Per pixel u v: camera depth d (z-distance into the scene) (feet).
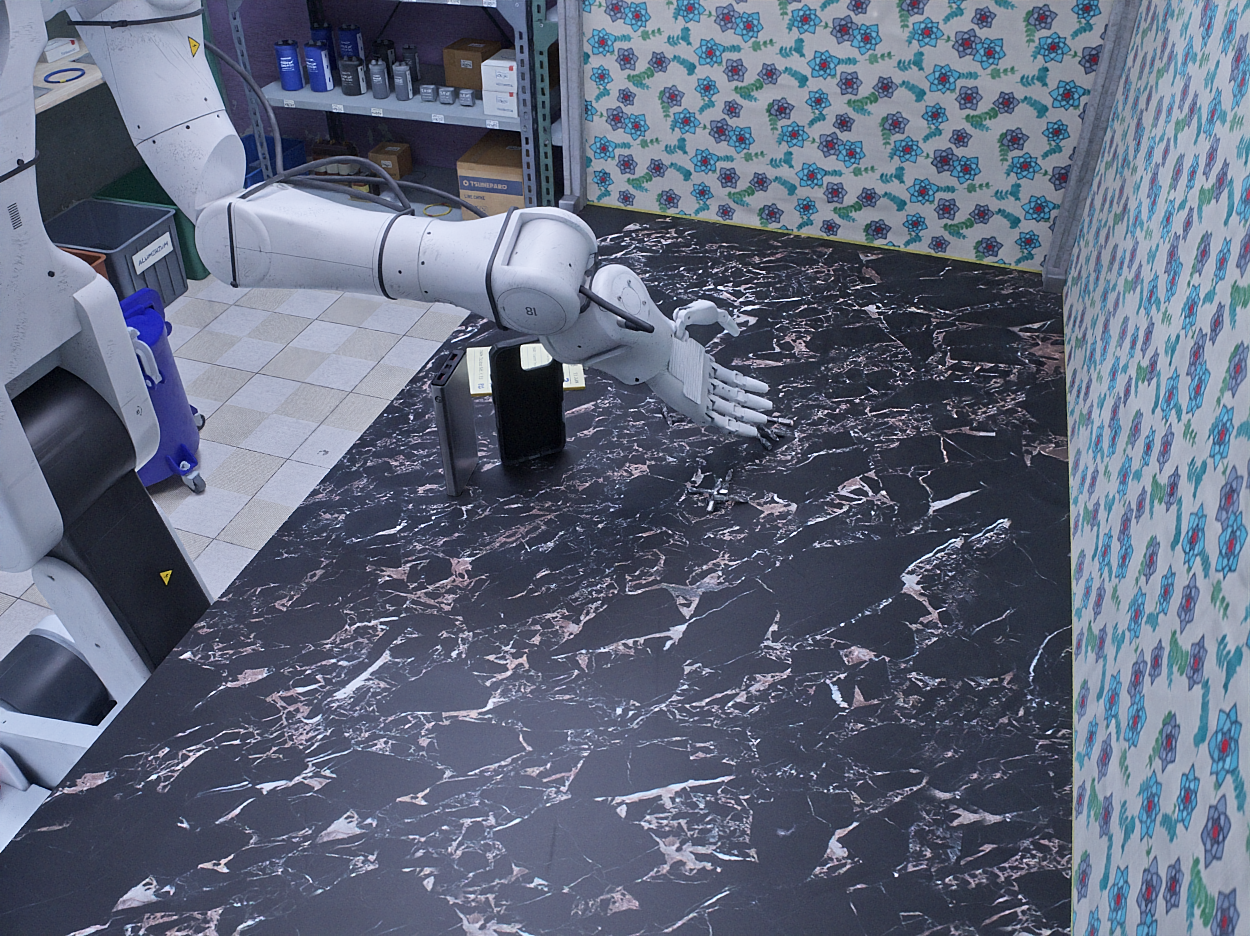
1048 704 2.781
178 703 2.795
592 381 4.073
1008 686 2.835
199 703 2.796
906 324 4.425
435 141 11.450
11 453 2.764
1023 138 4.458
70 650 4.478
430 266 2.941
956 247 4.886
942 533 3.349
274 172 11.305
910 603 3.098
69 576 3.168
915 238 4.930
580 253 2.965
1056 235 4.582
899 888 2.355
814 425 3.833
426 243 2.943
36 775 4.197
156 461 7.340
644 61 4.837
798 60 4.589
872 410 3.909
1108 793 2.235
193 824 2.491
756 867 2.406
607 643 2.980
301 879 2.378
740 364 4.169
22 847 2.422
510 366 3.424
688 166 5.103
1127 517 2.629
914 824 2.492
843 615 3.062
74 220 9.833
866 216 4.947
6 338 2.701
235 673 2.884
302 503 3.484
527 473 3.611
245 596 3.130
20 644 4.449
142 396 3.242
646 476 3.595
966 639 2.979
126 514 3.299
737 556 3.270
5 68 2.414
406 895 2.349
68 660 4.414
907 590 3.142
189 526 7.311
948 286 4.702
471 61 9.917
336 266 3.002
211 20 11.384
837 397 3.979
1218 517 1.913
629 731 2.729
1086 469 3.301
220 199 3.014
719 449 3.717
